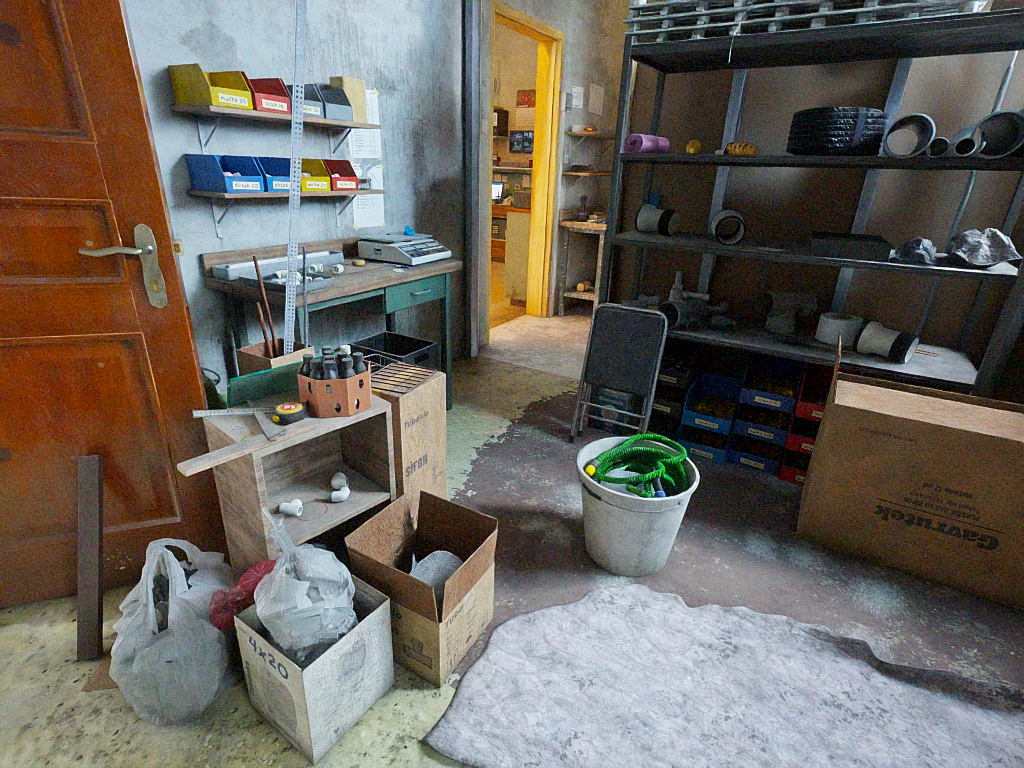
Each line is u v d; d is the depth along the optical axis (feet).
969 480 5.493
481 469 7.748
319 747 3.937
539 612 5.313
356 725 4.227
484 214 11.820
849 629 5.291
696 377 8.740
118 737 4.114
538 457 8.120
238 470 4.267
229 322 7.302
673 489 5.847
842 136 6.436
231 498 4.563
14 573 5.105
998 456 5.316
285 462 5.148
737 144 7.131
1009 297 5.888
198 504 5.396
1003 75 6.763
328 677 3.836
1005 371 7.583
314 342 8.591
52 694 4.423
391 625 4.597
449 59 9.845
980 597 5.779
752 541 6.465
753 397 7.661
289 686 3.777
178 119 6.261
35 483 4.886
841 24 6.444
